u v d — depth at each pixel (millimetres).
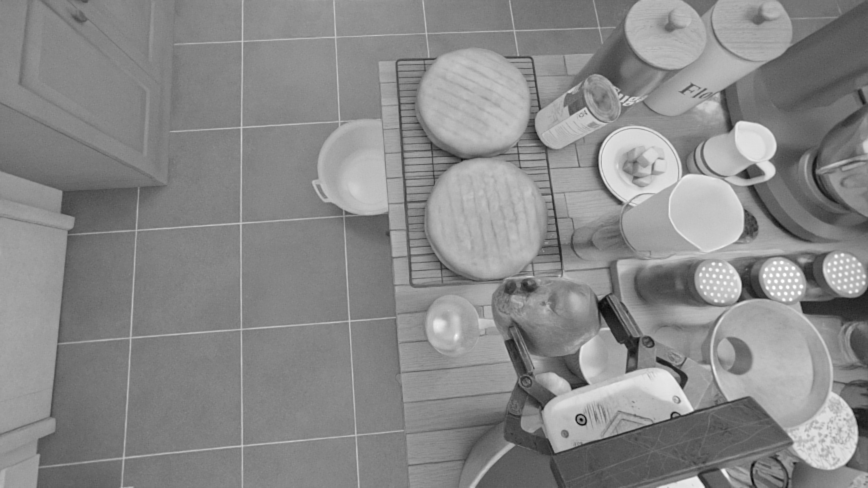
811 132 592
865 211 502
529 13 1730
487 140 549
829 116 599
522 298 297
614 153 596
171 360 1375
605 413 245
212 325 1405
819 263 455
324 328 1422
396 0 1711
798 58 561
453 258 513
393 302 1452
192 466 1311
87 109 1097
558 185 594
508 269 515
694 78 536
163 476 1301
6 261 1203
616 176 588
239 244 1467
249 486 1307
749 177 612
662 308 544
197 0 1665
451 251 514
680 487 219
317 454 1337
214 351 1388
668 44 469
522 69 631
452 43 1680
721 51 486
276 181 1522
